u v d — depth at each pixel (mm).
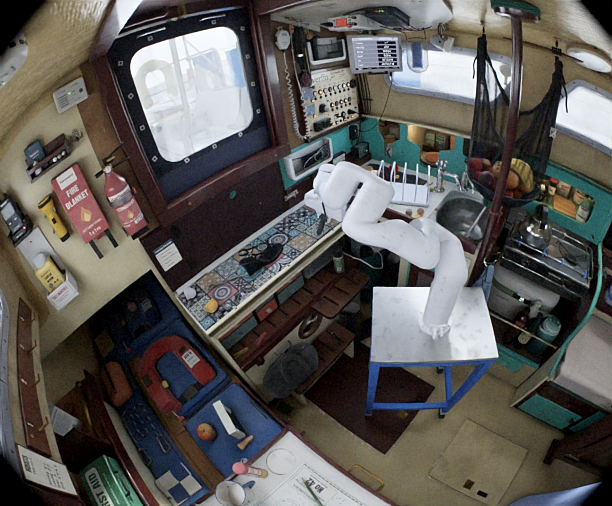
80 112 575
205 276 1162
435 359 821
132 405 1060
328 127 1360
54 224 608
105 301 889
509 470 920
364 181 717
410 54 972
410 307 990
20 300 524
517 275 1241
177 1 564
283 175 1329
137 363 1325
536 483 782
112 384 1050
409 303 1003
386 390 1486
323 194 790
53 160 534
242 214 1235
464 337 856
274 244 1242
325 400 1497
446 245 760
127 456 646
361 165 1647
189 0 601
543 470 823
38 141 484
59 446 457
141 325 1437
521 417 1135
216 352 1476
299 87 1140
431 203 1276
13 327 417
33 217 573
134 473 587
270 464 628
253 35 889
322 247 1228
